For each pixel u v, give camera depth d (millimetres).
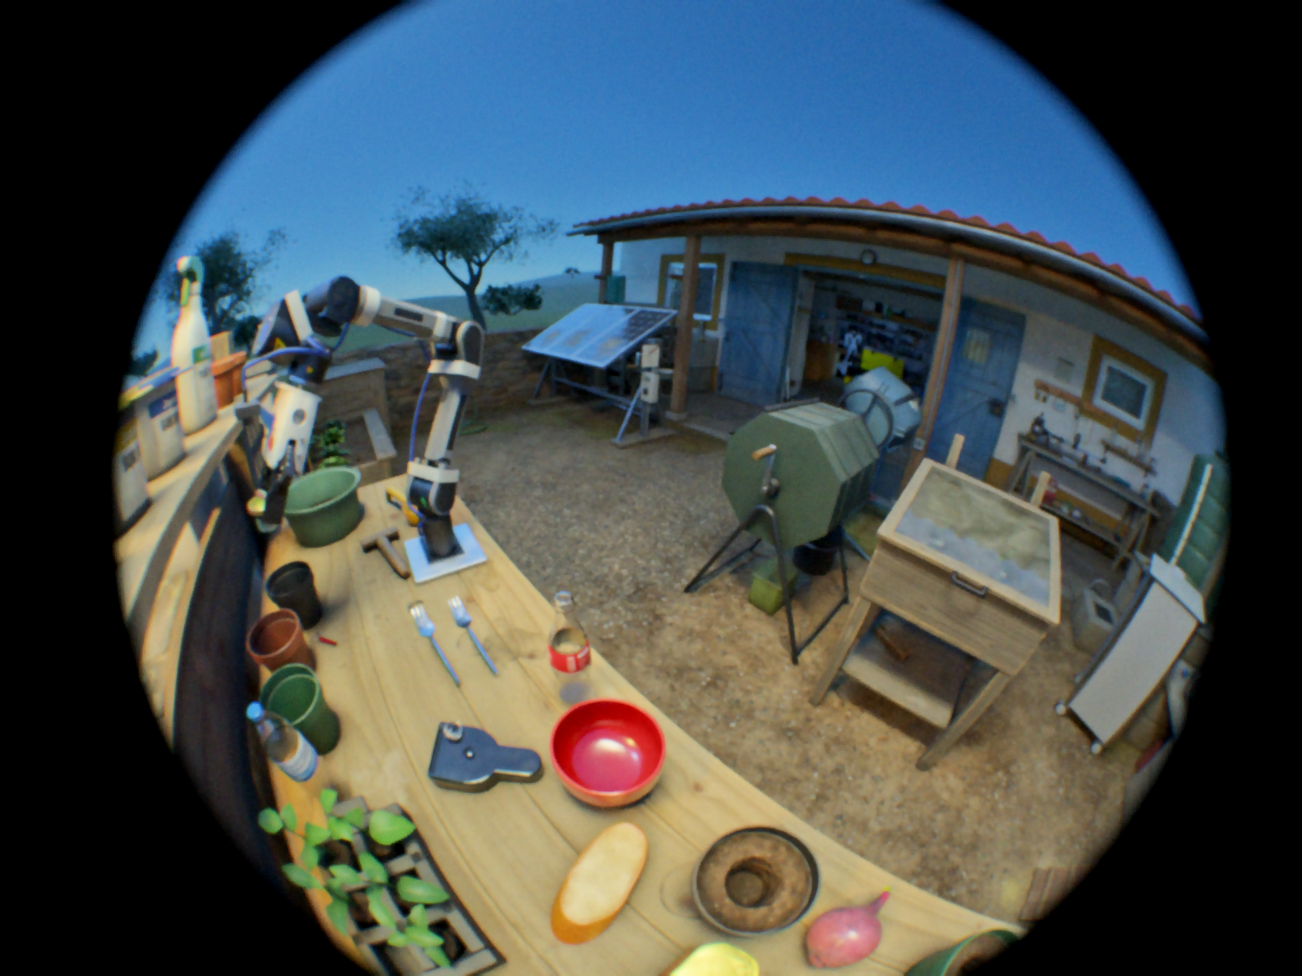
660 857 301
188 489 161
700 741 1256
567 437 3832
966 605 901
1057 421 2902
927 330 9283
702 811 354
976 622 883
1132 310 1155
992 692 862
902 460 4297
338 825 167
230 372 368
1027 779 907
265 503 319
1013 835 708
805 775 1127
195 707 170
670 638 1710
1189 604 546
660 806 357
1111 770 720
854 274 4163
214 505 493
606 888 251
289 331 292
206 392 277
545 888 251
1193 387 1321
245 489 582
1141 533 1978
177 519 135
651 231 3997
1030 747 1043
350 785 281
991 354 3193
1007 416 3350
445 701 434
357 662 444
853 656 1373
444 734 358
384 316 435
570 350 3775
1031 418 3136
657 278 6402
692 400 5586
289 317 288
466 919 180
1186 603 556
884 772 1104
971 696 1373
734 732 1296
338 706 369
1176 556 944
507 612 605
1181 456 1648
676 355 4288
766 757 1200
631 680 1482
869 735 1262
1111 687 879
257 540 635
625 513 2643
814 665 1602
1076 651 1506
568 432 3965
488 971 146
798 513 1458
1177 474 1728
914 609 1026
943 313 2300
